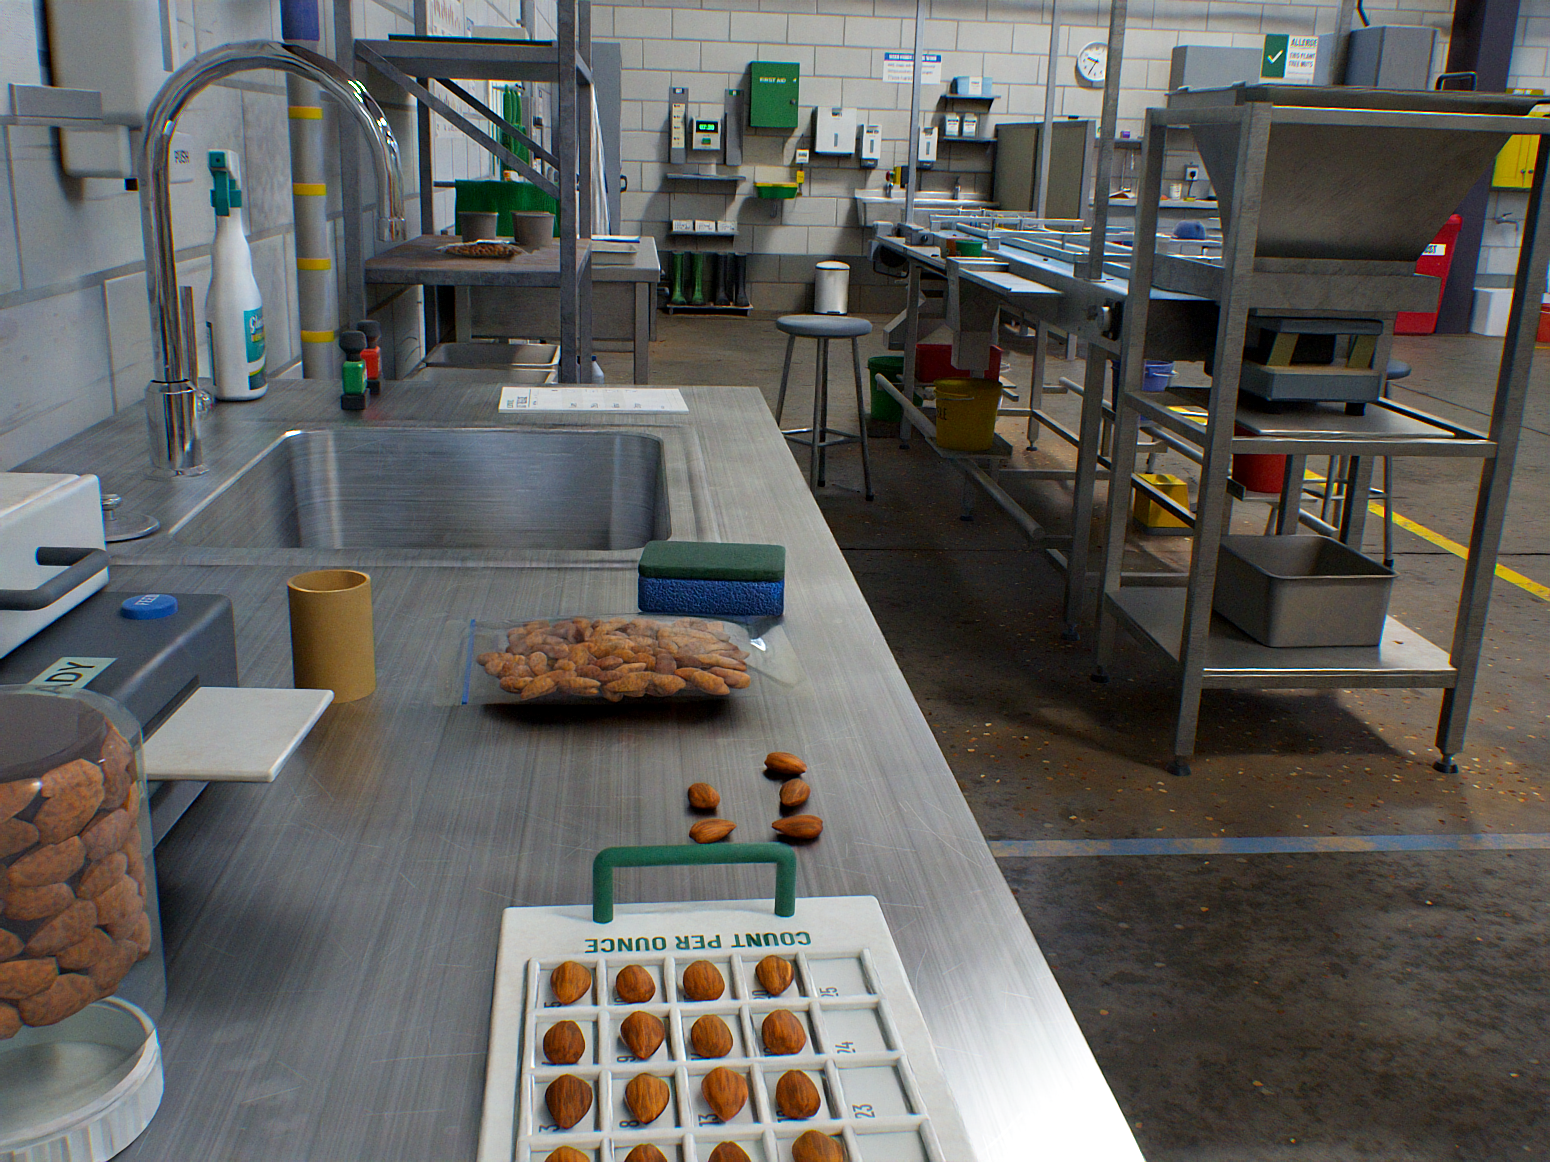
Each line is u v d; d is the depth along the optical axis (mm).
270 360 2216
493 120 3586
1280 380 2962
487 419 1571
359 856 617
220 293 1593
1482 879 2581
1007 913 589
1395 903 2487
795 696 813
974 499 4941
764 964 519
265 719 609
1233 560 3188
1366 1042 2090
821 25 10421
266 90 2185
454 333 4497
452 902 583
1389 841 2713
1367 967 2285
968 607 4022
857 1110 452
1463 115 2649
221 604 670
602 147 9046
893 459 5899
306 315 2189
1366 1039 2097
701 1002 498
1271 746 3138
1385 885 2548
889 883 610
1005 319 10760
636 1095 446
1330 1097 1964
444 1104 461
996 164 10739
